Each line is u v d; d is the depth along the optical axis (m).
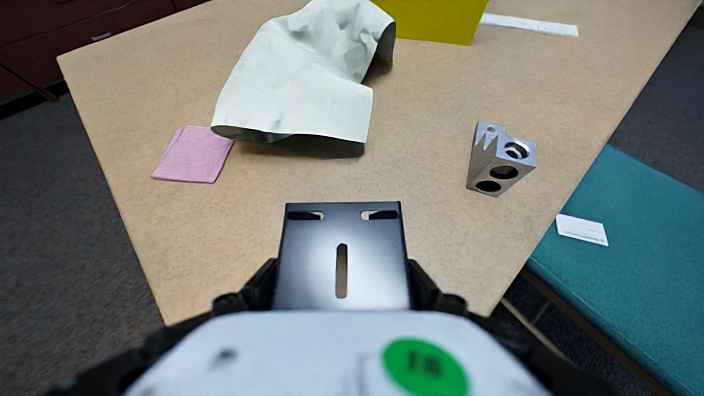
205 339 0.062
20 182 1.143
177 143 0.241
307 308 0.115
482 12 0.284
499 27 0.344
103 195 1.089
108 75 0.314
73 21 1.292
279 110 0.194
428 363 0.052
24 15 1.175
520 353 0.078
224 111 0.191
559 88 0.271
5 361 0.767
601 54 0.302
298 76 0.197
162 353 0.076
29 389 0.728
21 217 1.043
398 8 0.307
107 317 0.825
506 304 0.628
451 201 0.201
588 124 0.241
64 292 0.873
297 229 0.137
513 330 0.084
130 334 0.796
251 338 0.061
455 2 0.284
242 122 0.188
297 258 0.128
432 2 0.290
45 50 1.290
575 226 0.450
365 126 0.201
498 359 0.056
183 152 0.235
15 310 0.846
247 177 0.221
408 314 0.076
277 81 0.203
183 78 0.305
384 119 0.254
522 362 0.076
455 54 0.313
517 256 0.176
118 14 1.390
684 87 1.339
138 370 0.070
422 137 0.239
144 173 0.227
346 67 0.273
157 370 0.052
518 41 0.324
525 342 0.080
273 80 0.205
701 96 1.297
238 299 0.095
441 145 0.233
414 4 0.298
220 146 0.237
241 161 0.231
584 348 0.736
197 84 0.297
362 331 0.064
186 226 0.197
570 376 0.068
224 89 0.208
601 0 0.377
